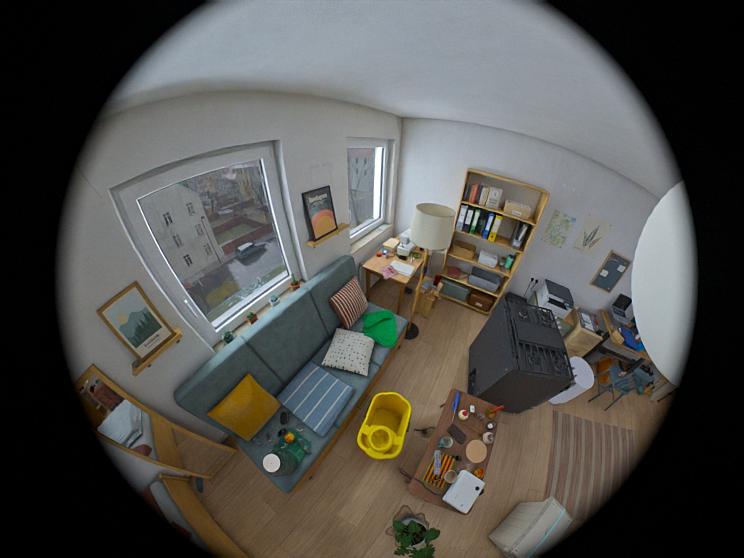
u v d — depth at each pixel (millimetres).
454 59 416
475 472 897
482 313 2662
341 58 475
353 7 196
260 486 964
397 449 1075
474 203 1960
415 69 561
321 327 1726
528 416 1465
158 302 657
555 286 1928
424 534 610
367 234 2530
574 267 1794
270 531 665
